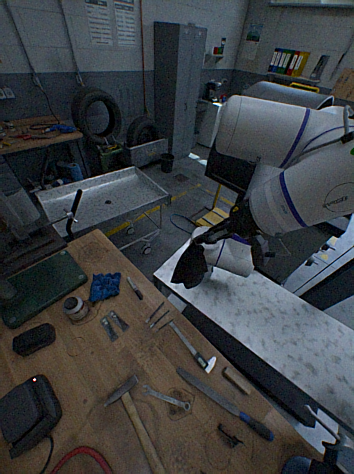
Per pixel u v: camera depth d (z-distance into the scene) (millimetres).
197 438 564
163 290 1841
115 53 2412
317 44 3115
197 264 519
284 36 3334
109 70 2471
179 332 756
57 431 548
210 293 1014
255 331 901
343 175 218
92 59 2279
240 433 579
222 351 1304
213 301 984
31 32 1826
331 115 292
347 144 219
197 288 1027
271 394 1191
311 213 256
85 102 2094
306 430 1144
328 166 228
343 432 1263
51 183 2544
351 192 220
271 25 3379
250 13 3492
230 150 354
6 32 1723
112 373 651
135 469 514
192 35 2497
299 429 1145
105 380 636
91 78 2380
